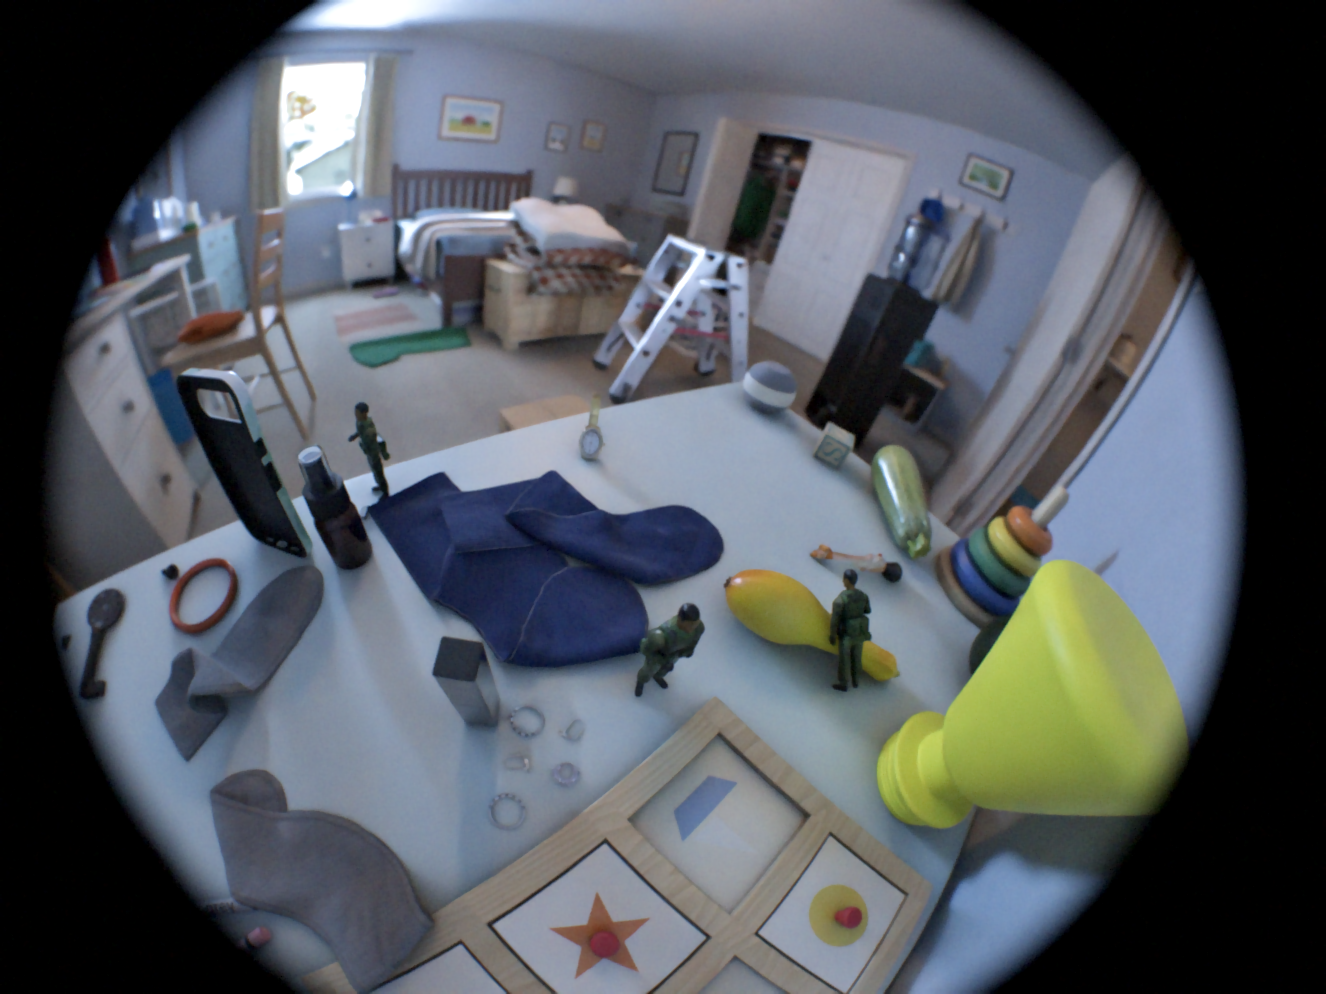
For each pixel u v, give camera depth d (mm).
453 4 1095
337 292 2526
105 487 374
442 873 129
